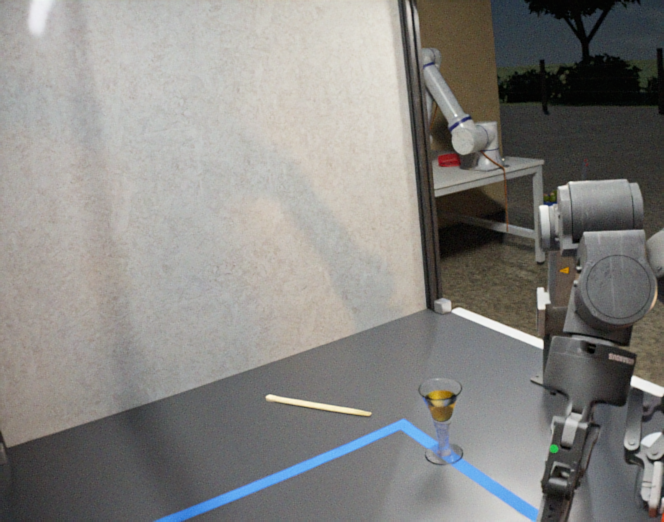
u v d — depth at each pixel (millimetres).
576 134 10290
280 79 1199
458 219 4920
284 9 1173
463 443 941
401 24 1298
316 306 1336
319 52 1227
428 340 1315
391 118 1338
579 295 461
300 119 1236
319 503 847
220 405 1153
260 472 934
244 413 1114
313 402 1125
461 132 3719
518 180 7099
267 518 827
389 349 1298
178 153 1131
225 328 1243
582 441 452
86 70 1022
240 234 1221
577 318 515
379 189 1357
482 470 869
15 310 1039
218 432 1060
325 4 1212
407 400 1089
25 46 965
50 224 1043
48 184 1029
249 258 1240
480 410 1024
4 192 995
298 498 863
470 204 5568
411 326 1396
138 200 1111
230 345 1256
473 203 5583
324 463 939
